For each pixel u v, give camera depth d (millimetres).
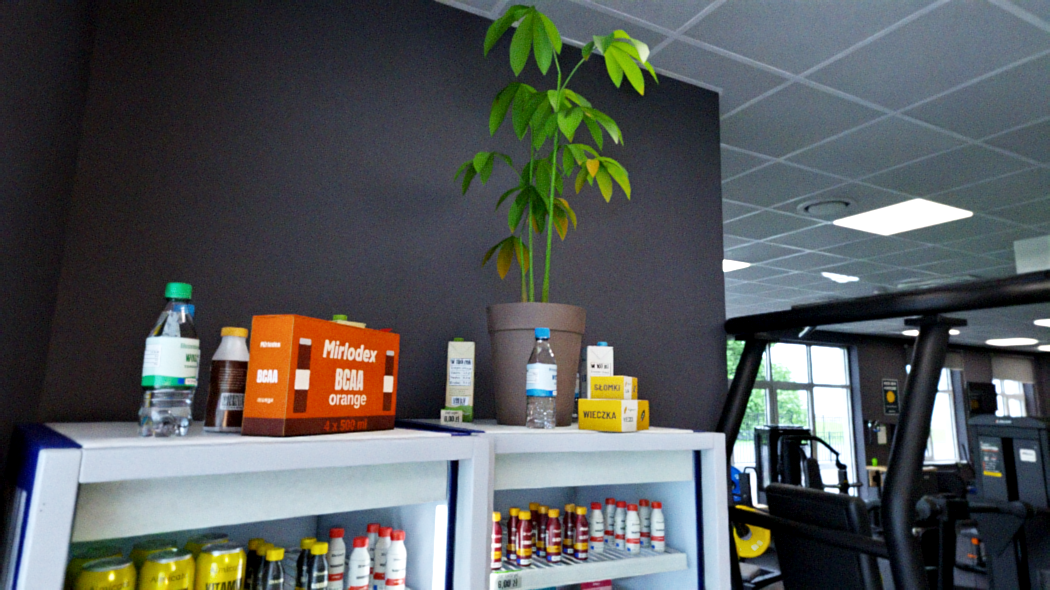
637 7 1976
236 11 1676
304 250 1667
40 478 653
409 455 937
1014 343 11553
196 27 1624
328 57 1774
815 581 1762
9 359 1123
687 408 2193
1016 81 2386
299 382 909
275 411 887
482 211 1930
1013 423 4546
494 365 1473
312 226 1686
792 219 4191
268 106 1678
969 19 2014
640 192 2234
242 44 1670
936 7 1951
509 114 2026
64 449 690
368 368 1071
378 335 1103
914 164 3205
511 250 1734
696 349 2251
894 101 2552
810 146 2999
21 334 1177
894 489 1486
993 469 4692
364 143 1786
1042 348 12273
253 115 1657
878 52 2204
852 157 3129
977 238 4563
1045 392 13033
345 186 1743
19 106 1033
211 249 1564
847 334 10512
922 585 1444
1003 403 12681
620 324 2111
